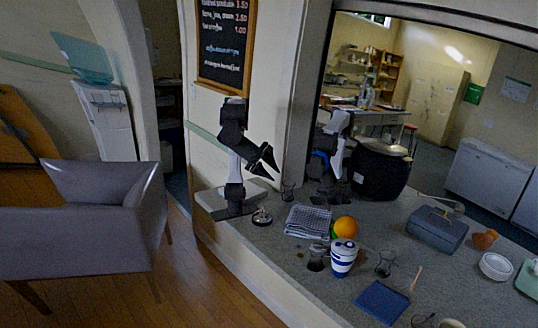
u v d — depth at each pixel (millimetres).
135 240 1350
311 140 1392
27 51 2191
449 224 1323
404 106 7451
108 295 1584
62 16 2225
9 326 1299
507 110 4094
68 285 1551
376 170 1403
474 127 4496
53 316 1379
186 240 2214
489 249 1422
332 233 1129
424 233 1306
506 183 3891
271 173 1390
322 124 5882
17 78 2212
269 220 1127
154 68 3217
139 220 1316
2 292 1430
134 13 1906
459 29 815
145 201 1410
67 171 1459
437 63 6095
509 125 4167
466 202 4341
